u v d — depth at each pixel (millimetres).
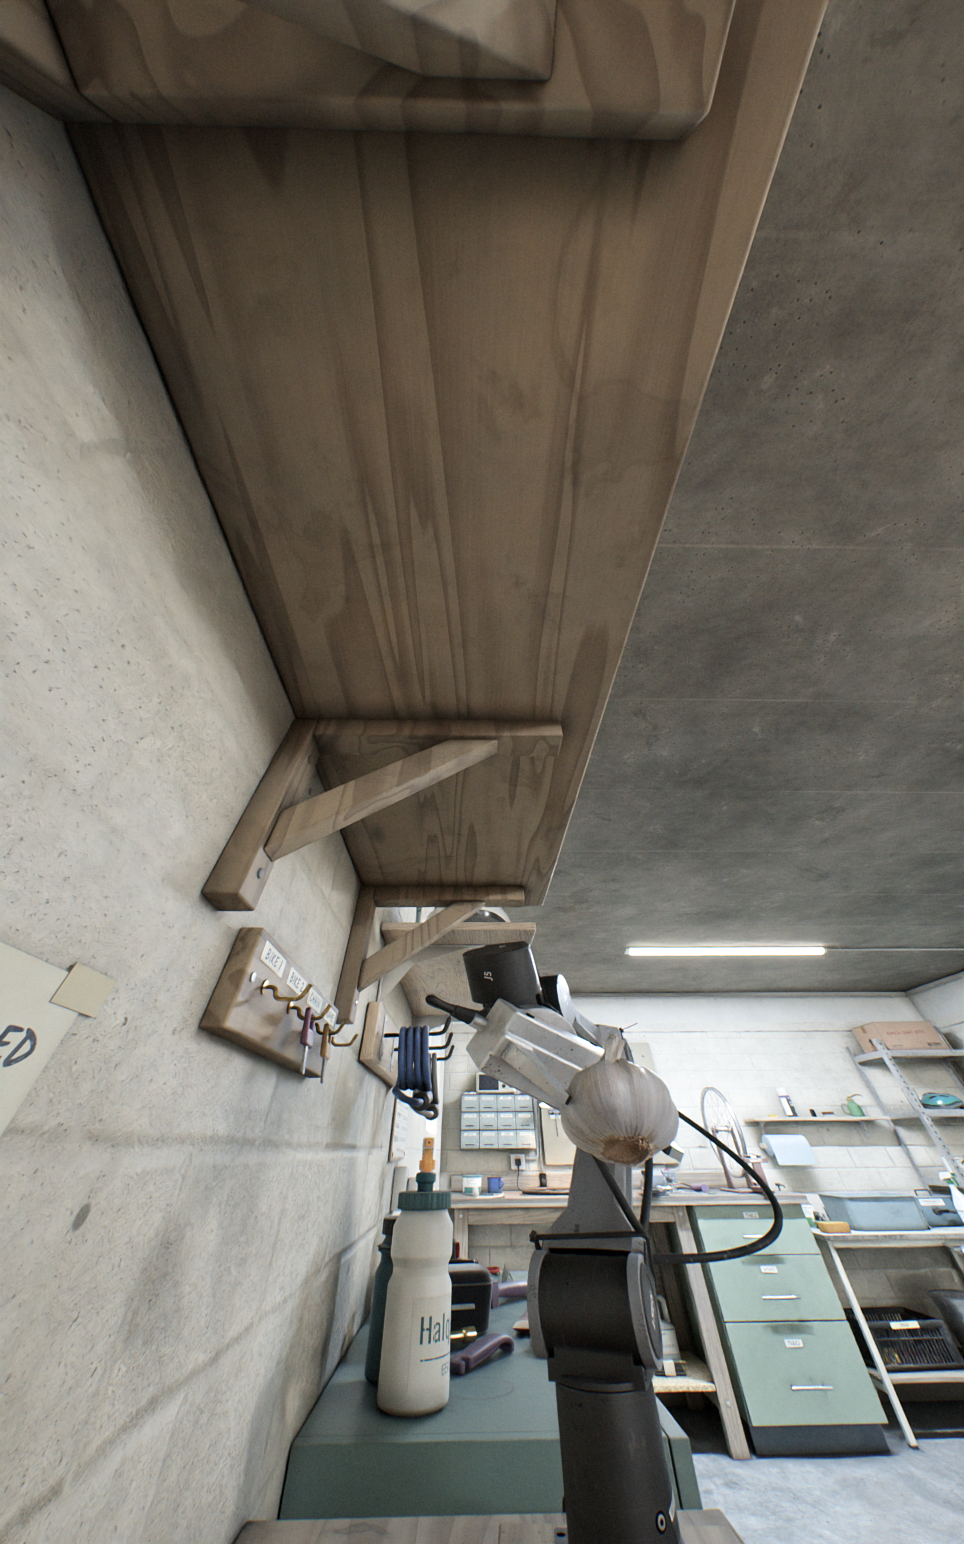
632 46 161
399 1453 449
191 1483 289
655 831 1964
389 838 617
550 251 215
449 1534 344
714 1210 2532
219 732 312
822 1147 3193
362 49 152
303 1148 482
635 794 1758
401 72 165
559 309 230
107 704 216
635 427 268
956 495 958
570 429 268
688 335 237
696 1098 3403
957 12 550
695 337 238
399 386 252
